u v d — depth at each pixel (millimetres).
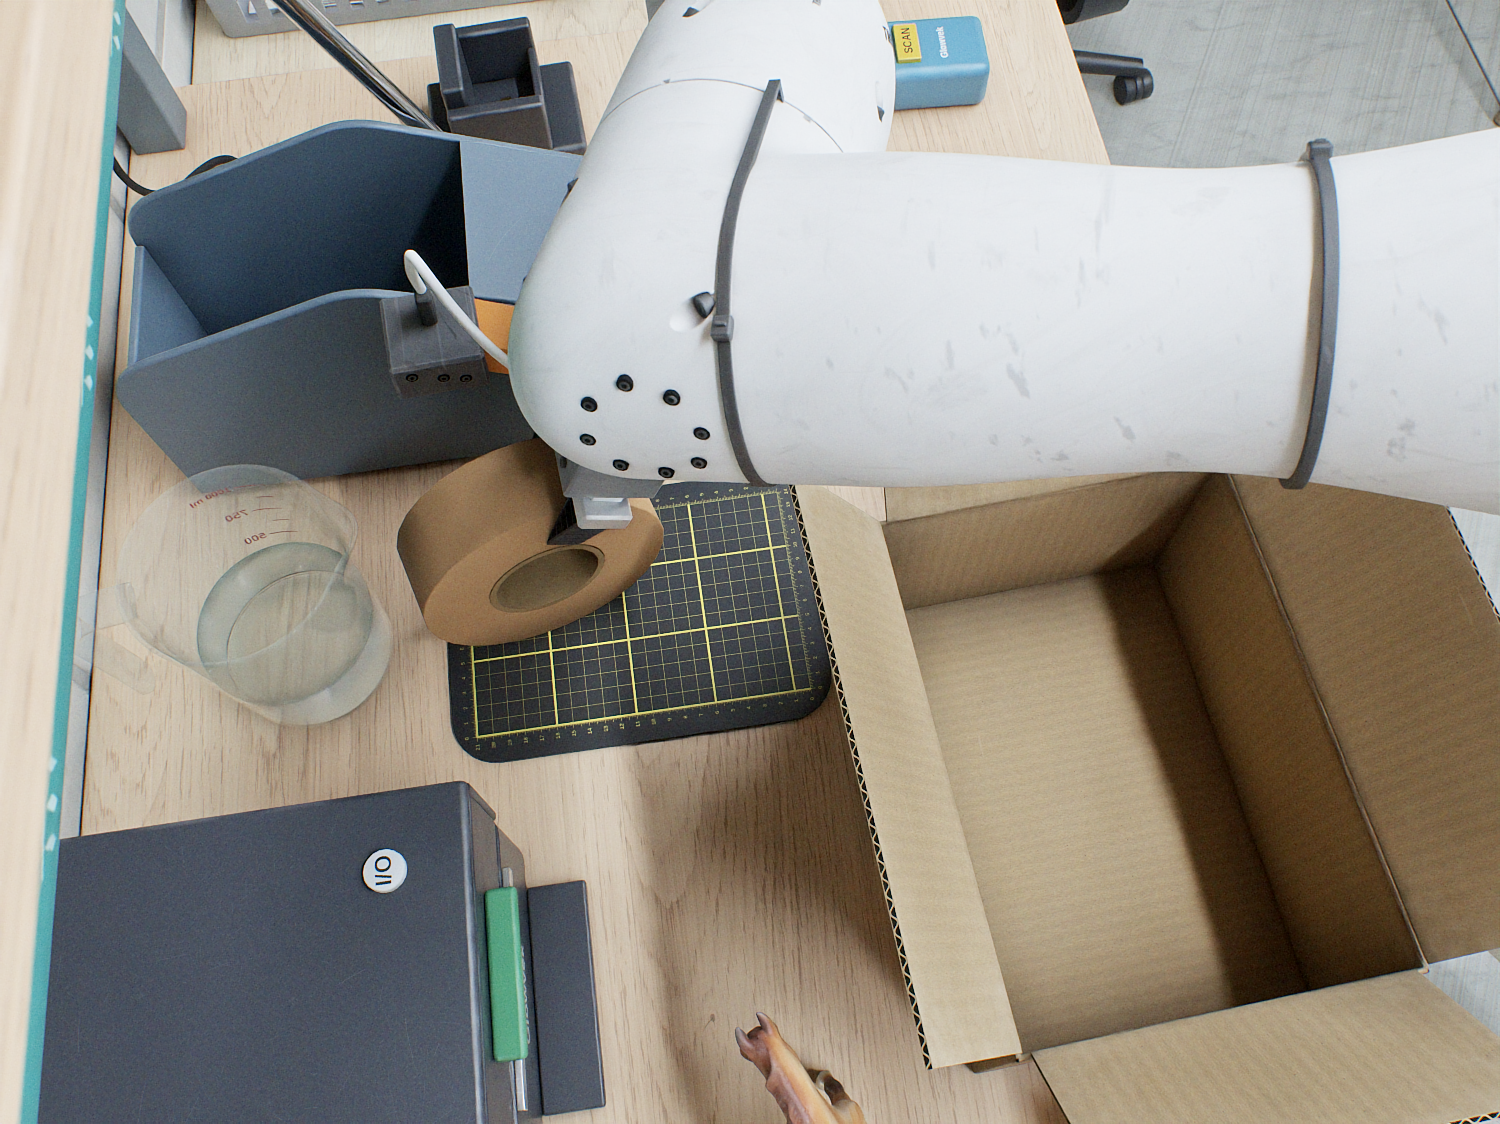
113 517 860
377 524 853
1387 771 602
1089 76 2180
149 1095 561
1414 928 589
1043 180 356
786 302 357
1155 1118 517
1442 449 331
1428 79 2160
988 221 348
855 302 352
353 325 713
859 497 853
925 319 348
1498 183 317
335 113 1002
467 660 808
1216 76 2174
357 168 771
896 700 604
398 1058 565
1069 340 343
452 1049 566
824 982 726
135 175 981
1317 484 639
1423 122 2122
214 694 806
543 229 755
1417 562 590
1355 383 328
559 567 784
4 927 133
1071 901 737
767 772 777
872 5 475
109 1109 559
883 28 478
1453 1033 537
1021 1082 702
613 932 740
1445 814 576
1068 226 345
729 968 730
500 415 820
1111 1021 710
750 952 734
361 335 722
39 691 146
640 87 426
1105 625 807
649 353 371
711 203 370
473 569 698
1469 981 1566
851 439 371
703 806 769
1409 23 2213
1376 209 326
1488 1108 491
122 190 980
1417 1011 555
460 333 568
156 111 952
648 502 742
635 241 371
